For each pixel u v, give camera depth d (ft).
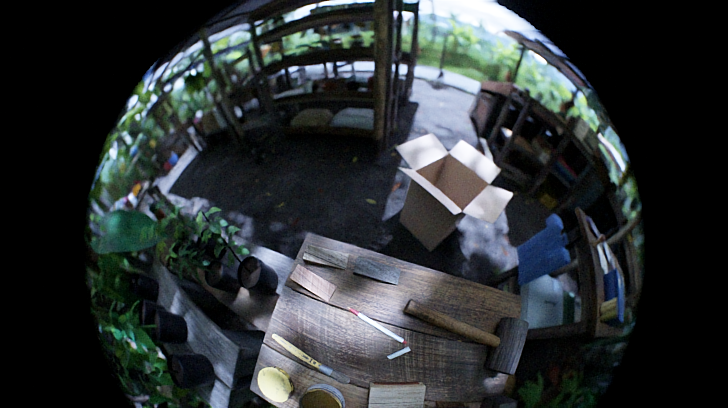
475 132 5.801
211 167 5.339
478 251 3.460
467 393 0.843
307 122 4.536
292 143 5.261
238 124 4.281
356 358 1.012
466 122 6.217
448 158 2.766
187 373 0.618
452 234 3.637
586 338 1.261
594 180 1.667
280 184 4.378
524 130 5.316
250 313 1.768
